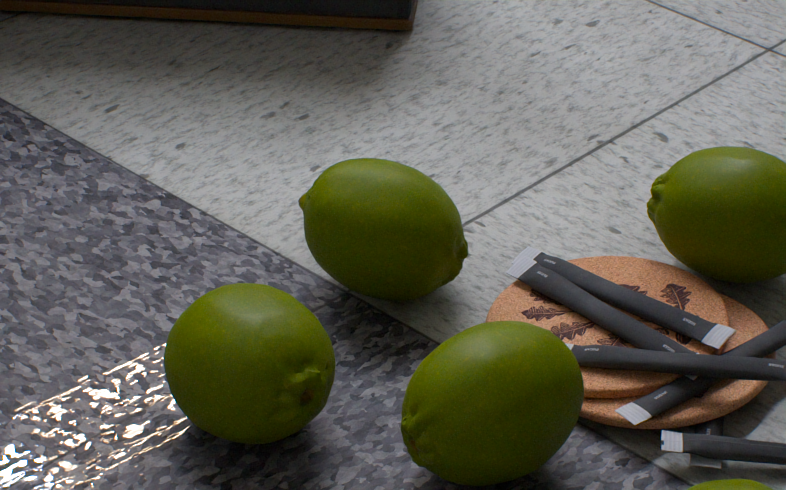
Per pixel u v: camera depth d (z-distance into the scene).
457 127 1.037
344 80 1.075
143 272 0.935
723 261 0.898
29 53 1.097
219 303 0.817
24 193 0.987
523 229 0.964
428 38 1.111
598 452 0.835
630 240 0.957
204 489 0.816
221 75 1.078
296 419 0.807
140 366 0.879
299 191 0.989
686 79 1.076
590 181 0.997
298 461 0.830
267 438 0.816
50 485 0.817
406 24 1.109
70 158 1.013
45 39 1.109
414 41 1.108
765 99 1.060
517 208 0.978
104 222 0.967
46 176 0.999
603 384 0.849
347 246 0.882
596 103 1.057
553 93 1.064
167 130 1.034
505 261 0.943
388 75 1.079
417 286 0.894
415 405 0.792
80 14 1.132
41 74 1.079
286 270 0.937
